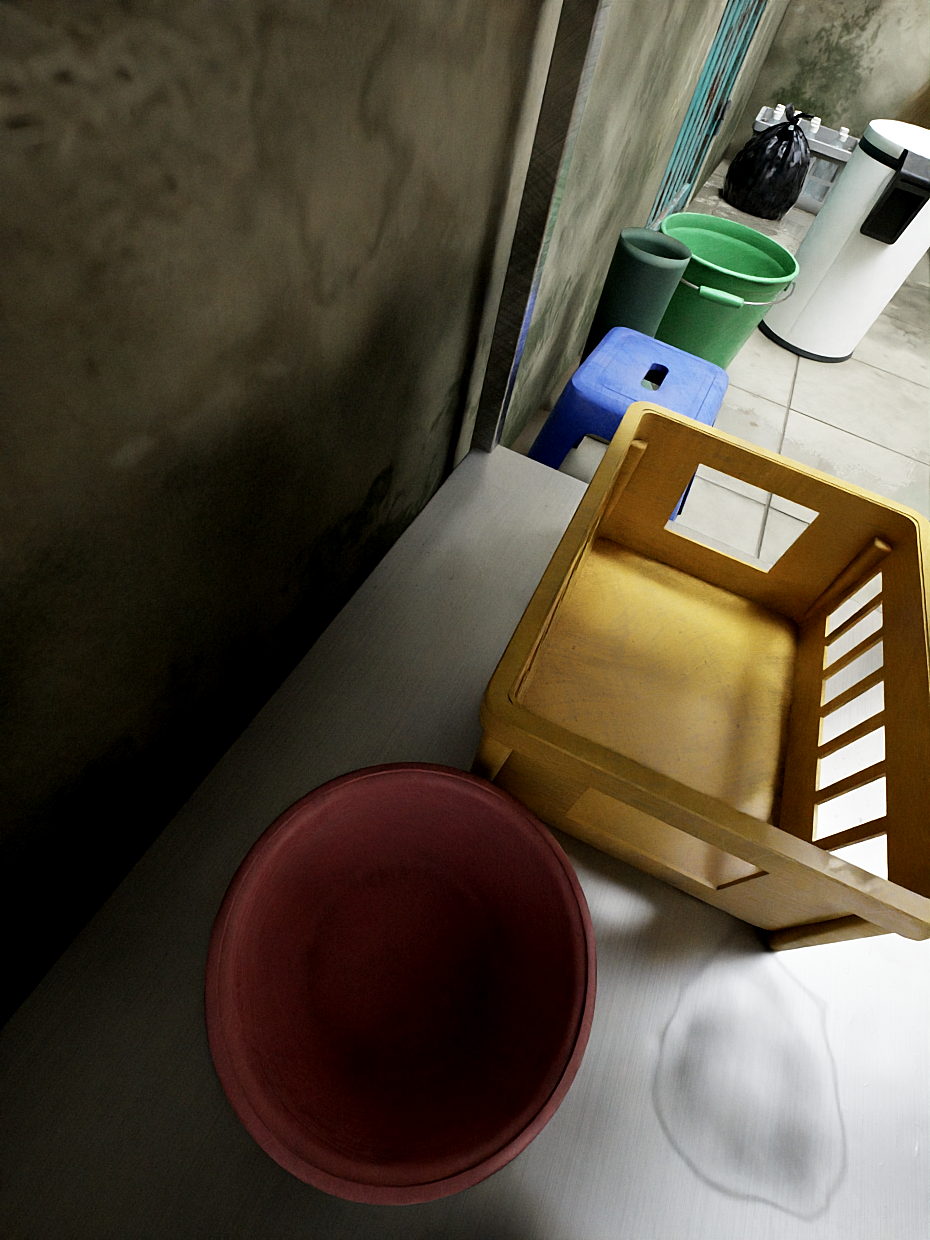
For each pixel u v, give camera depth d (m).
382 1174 0.280
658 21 0.758
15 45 0.174
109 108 0.205
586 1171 0.361
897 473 1.290
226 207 0.269
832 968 0.458
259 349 0.333
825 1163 0.385
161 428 0.292
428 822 0.427
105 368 0.249
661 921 0.455
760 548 1.058
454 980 0.405
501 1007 0.391
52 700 0.307
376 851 0.432
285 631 0.535
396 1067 0.372
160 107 0.221
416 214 0.423
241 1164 0.336
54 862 0.369
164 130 0.226
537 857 0.386
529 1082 0.320
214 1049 0.293
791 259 1.202
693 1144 0.379
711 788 0.526
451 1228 0.336
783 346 1.547
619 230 1.131
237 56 0.240
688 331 1.209
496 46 0.421
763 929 0.466
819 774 0.509
